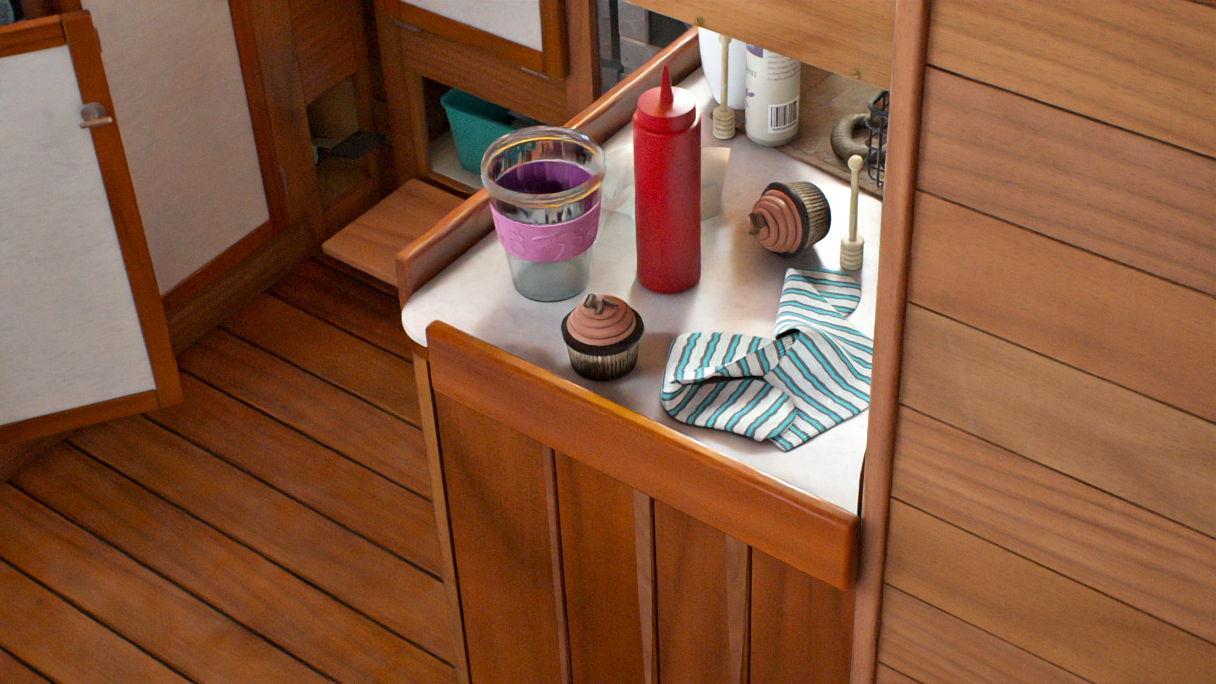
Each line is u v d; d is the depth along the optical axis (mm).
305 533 2676
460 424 1606
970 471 1250
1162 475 1148
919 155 1127
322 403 2887
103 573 2633
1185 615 1201
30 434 2692
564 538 1604
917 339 1213
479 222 1649
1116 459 1164
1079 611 1259
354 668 2482
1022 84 1053
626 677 1666
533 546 1642
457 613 1788
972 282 1157
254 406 2893
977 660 1353
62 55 2357
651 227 1549
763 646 1511
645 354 1532
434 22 2926
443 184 3175
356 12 3039
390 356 2966
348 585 2596
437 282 1616
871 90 1809
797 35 1140
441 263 1625
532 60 2835
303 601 2576
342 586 2595
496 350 1488
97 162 2464
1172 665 1233
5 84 2356
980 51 1058
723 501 1396
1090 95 1030
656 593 1568
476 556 1711
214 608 2582
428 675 2467
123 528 2699
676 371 1492
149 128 2736
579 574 1621
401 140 3179
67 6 2522
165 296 2888
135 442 2838
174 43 2715
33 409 2673
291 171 3052
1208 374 1084
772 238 1589
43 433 2699
